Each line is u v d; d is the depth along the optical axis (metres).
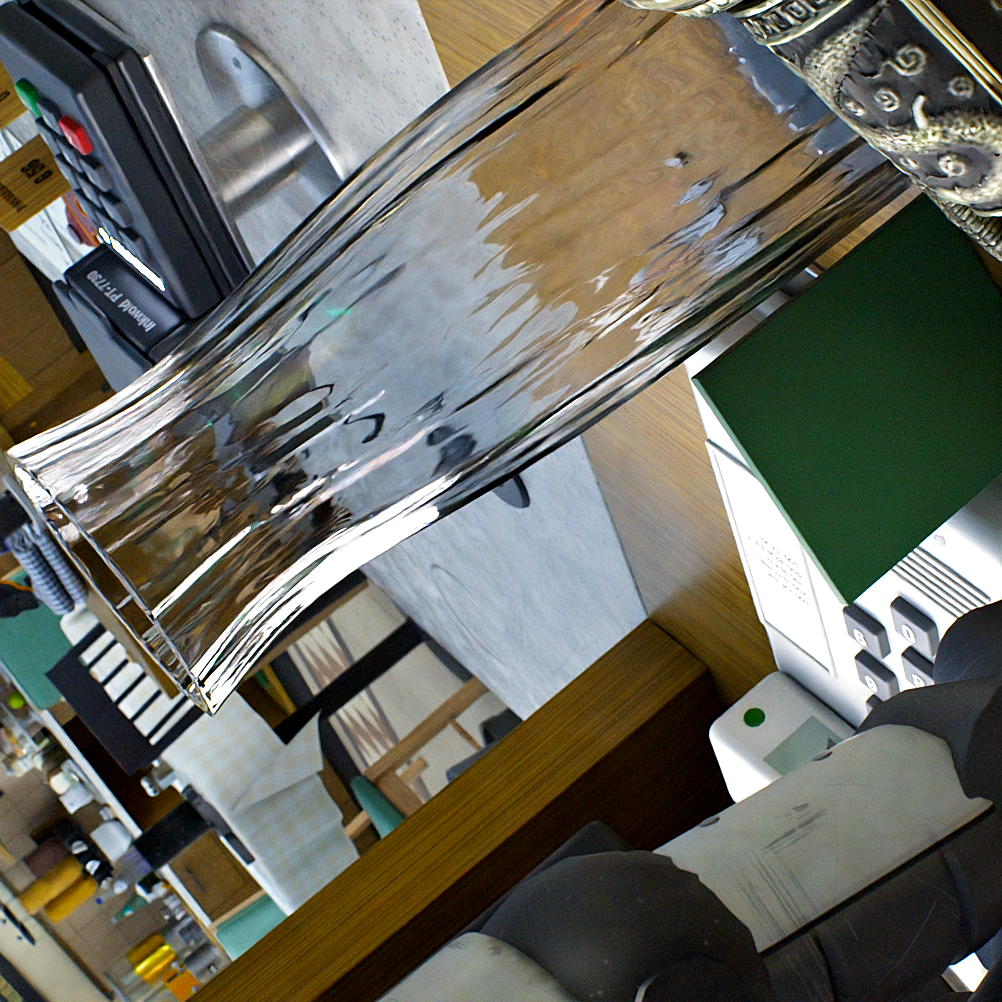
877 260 0.485
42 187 1.044
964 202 0.400
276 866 5.045
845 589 0.487
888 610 0.595
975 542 0.520
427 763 7.260
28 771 8.638
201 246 0.842
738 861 0.203
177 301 0.858
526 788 0.884
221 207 0.836
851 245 0.544
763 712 0.694
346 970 0.852
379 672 5.516
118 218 0.825
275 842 4.989
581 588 0.981
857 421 0.486
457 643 1.299
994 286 0.495
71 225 1.238
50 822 8.694
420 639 5.548
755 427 0.478
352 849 5.159
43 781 8.563
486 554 1.088
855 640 0.620
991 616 0.296
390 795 4.968
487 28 0.644
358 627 6.579
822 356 0.482
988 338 0.495
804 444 0.482
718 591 0.820
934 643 0.577
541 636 1.107
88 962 9.458
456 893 0.869
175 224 0.829
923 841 0.207
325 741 8.727
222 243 0.848
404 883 0.871
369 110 0.783
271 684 8.397
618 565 0.908
